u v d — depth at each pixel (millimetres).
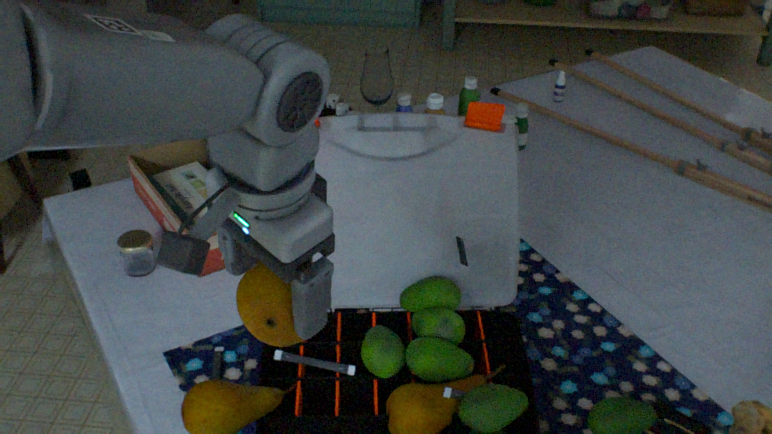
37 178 2957
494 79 3673
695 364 1182
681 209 1512
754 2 4285
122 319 1252
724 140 1685
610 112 1829
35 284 2465
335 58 3848
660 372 1166
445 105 1851
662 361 1184
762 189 1571
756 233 1451
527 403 997
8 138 331
